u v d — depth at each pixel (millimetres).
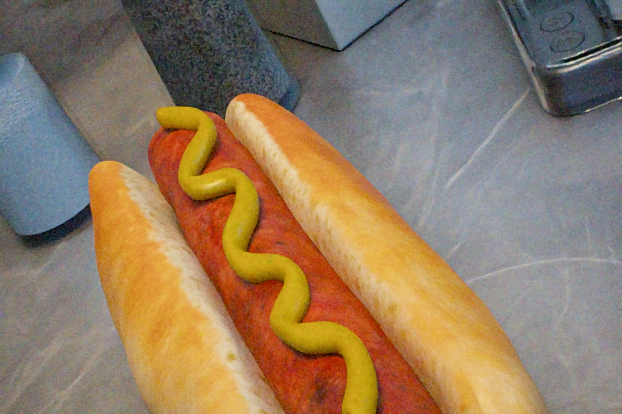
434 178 300
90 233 357
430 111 326
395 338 197
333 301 206
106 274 256
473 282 261
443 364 180
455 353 181
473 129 310
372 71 359
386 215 229
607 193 265
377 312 203
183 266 232
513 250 264
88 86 452
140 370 224
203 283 229
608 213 259
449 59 344
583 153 280
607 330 231
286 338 193
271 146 255
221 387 193
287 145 253
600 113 290
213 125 263
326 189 232
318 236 228
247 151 268
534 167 285
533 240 263
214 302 223
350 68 367
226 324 213
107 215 259
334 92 359
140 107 414
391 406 175
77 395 294
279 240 226
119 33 475
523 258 260
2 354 325
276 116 270
